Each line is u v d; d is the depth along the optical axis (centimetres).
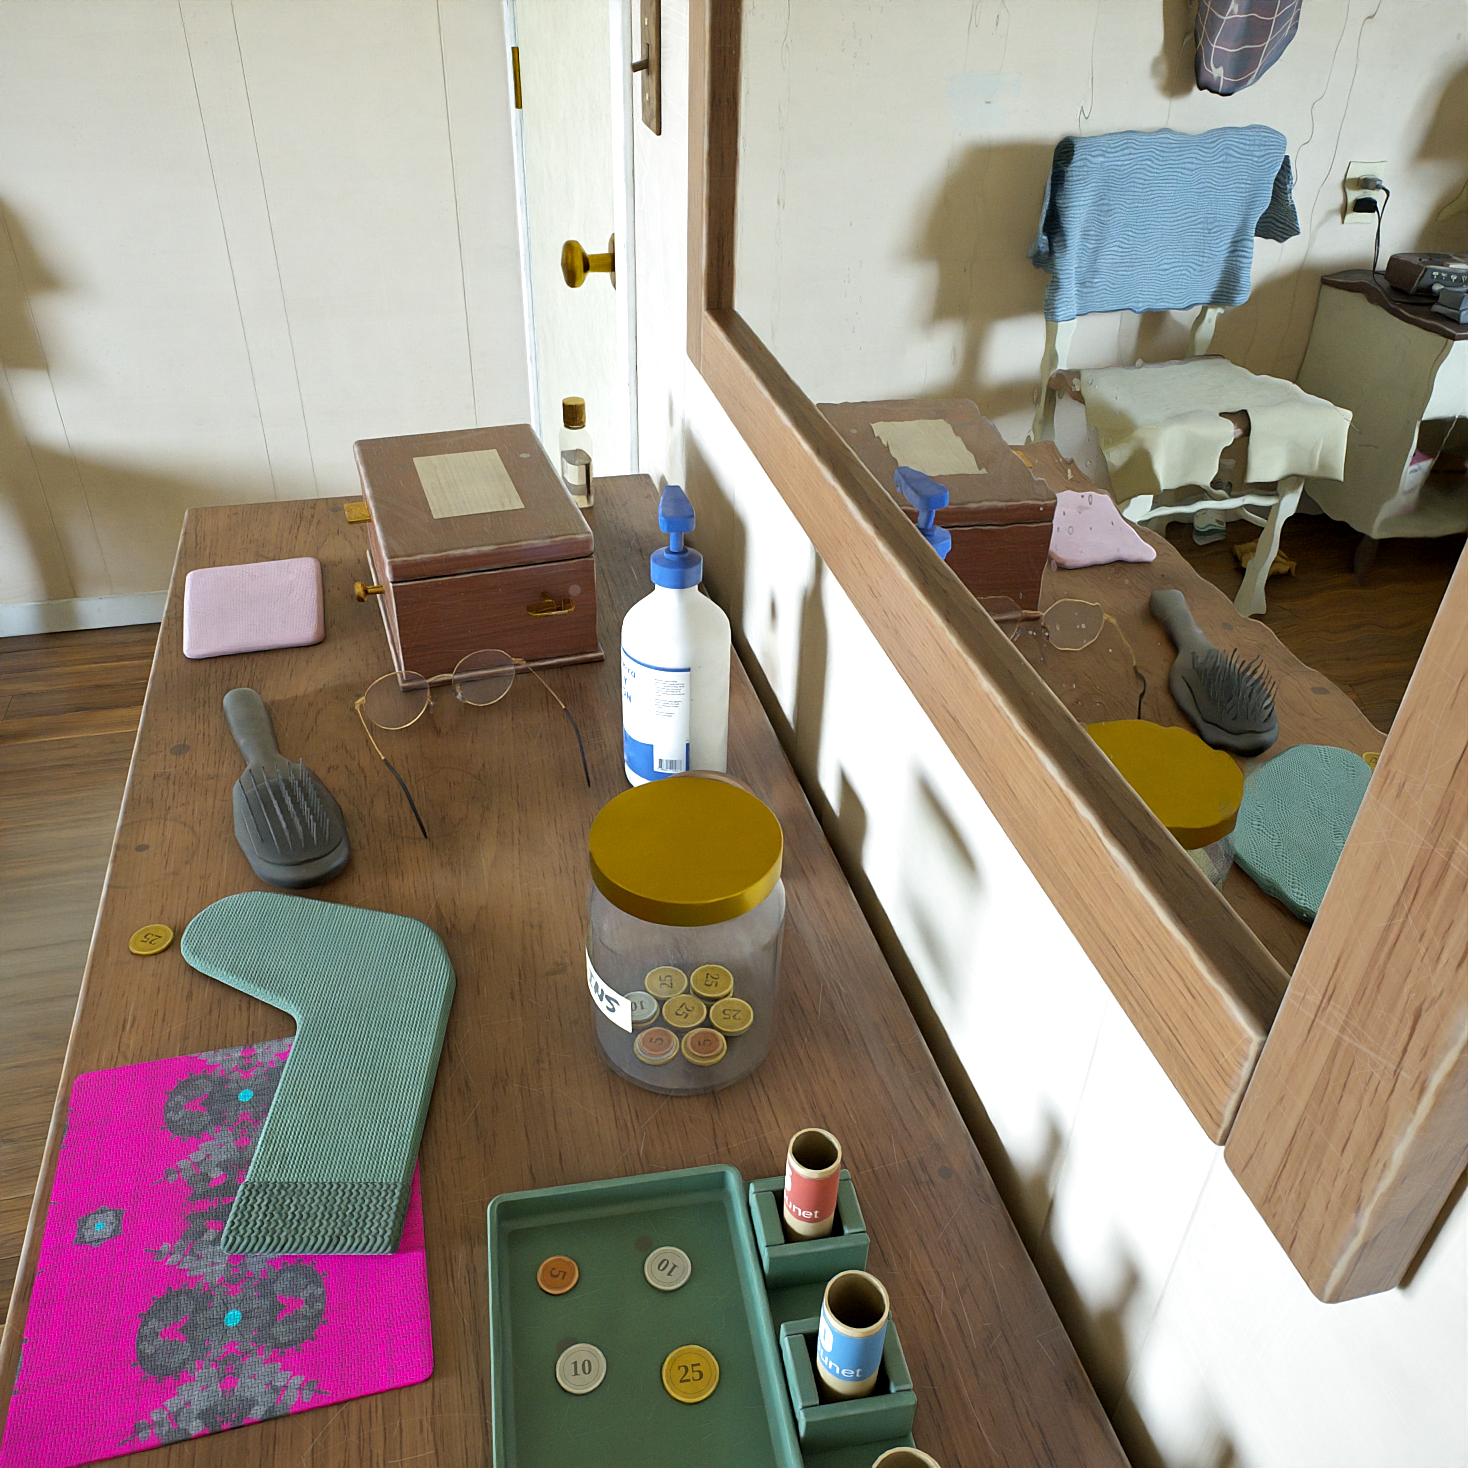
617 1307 57.0
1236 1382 46.8
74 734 230.9
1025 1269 59.5
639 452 146.2
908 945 76.1
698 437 115.2
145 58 209.4
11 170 213.6
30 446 239.0
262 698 96.7
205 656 100.8
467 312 244.7
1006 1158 65.3
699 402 113.1
